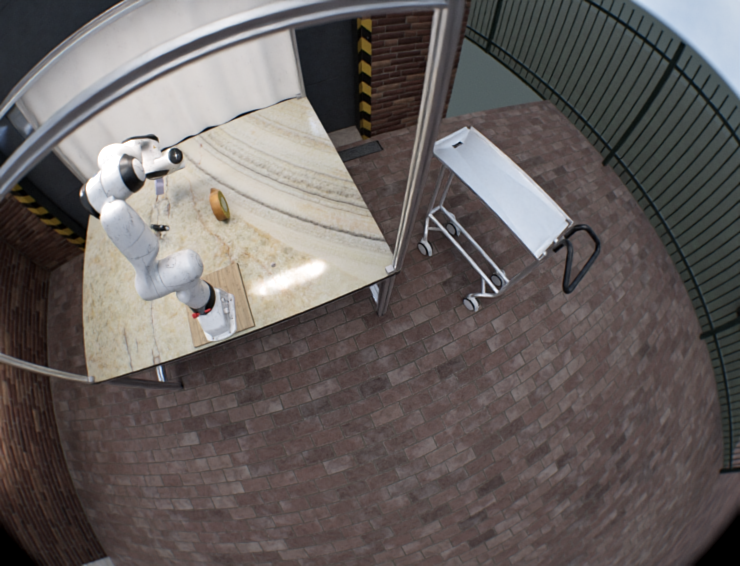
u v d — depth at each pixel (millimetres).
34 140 167
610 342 1686
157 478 1218
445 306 1920
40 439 872
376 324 1871
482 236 2178
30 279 1608
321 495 1303
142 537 855
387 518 1214
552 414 1486
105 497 972
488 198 1254
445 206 2314
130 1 706
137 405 1494
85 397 1431
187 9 935
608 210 2302
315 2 237
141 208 1311
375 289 1770
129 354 935
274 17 234
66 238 1836
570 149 2703
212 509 1166
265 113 1631
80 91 900
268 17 231
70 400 1375
